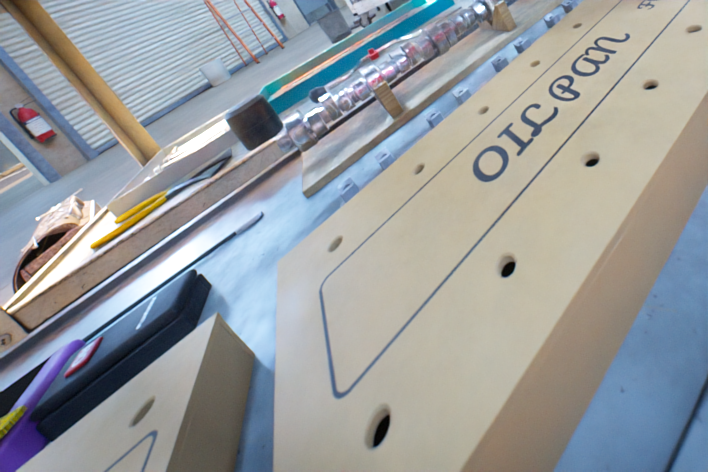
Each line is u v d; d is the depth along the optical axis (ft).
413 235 0.674
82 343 0.978
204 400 0.601
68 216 2.837
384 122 1.484
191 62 17.330
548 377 0.419
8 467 0.738
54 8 13.796
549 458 0.414
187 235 1.461
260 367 0.734
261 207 1.390
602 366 0.469
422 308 0.530
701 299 0.497
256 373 0.725
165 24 16.939
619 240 0.501
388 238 0.699
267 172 1.613
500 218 0.614
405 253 0.643
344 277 0.660
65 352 0.938
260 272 1.021
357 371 0.490
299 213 1.215
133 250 1.724
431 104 1.517
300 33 22.678
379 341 0.515
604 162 0.618
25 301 1.556
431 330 0.494
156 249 1.412
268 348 0.768
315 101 2.335
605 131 0.685
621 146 0.633
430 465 0.367
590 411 0.448
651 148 0.598
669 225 0.568
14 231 7.496
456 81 1.584
